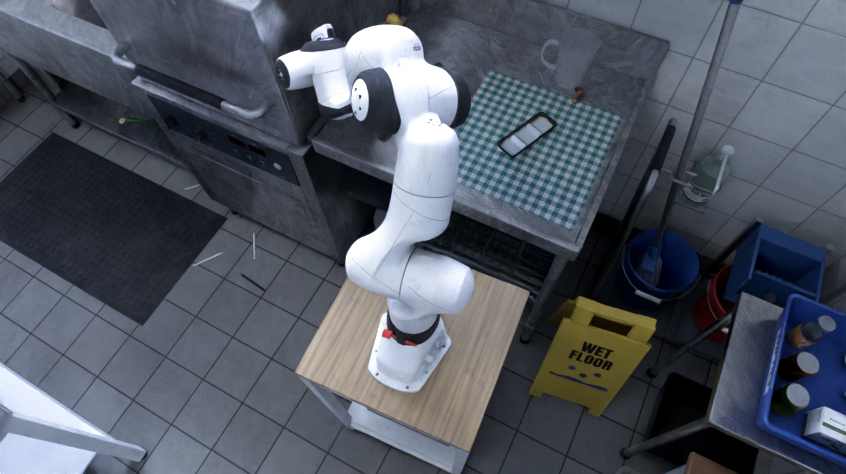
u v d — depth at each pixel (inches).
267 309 88.22
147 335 86.35
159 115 72.15
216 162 76.33
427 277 37.76
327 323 52.21
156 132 96.96
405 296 38.55
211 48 53.33
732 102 62.04
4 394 72.75
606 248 92.55
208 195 91.24
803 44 52.72
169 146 95.29
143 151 104.89
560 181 57.66
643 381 81.35
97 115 99.34
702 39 57.59
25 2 74.68
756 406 50.41
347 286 54.08
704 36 57.20
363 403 48.44
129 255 93.33
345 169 73.33
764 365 52.31
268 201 78.96
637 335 62.45
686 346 68.98
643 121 70.82
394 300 43.39
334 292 89.49
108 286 90.58
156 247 94.12
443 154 33.53
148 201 98.91
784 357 51.80
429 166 33.61
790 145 62.84
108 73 73.46
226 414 80.09
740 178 70.61
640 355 64.94
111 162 103.67
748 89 59.70
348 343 51.20
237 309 88.31
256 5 45.94
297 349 84.83
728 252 75.79
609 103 63.00
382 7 66.08
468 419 47.59
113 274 91.58
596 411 77.71
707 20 55.61
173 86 57.64
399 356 47.11
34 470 67.88
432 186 34.21
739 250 72.05
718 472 52.33
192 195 99.53
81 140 106.64
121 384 82.51
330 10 56.17
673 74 62.87
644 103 68.36
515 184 57.58
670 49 60.43
